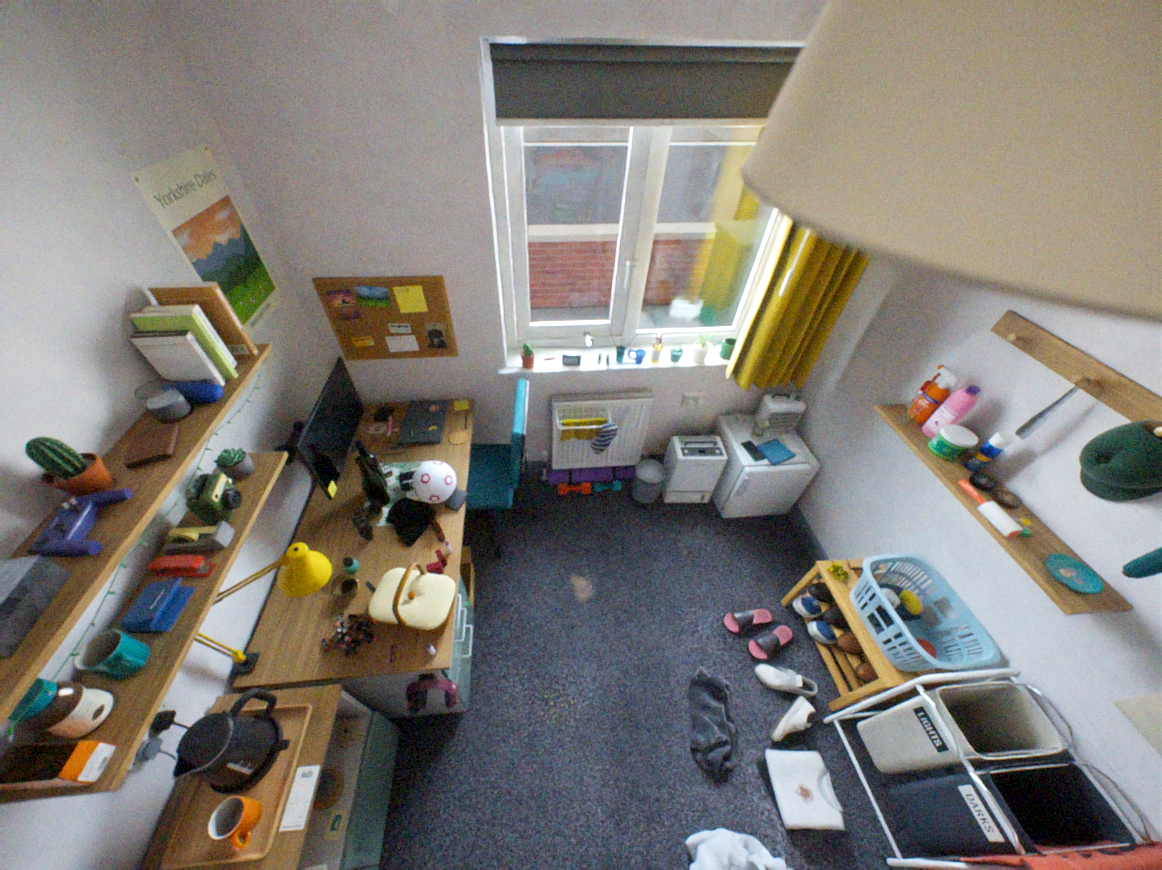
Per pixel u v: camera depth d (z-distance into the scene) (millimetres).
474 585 2367
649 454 2932
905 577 1831
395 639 1466
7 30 879
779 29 1401
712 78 1558
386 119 1481
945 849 1432
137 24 1179
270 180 1583
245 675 1382
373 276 1873
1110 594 1211
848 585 1922
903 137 160
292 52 1343
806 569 2471
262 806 1125
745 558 2510
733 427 2579
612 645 2152
